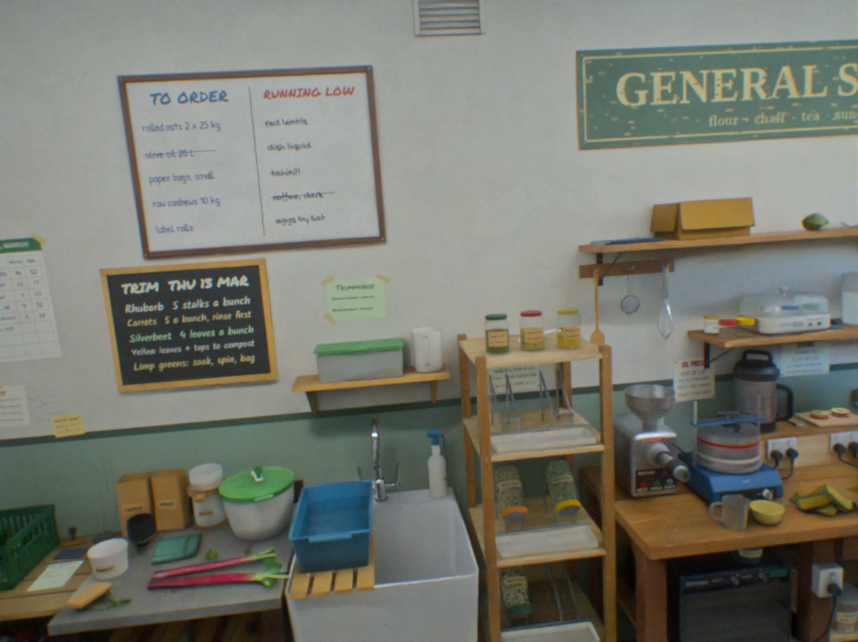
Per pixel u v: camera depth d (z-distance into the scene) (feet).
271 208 6.654
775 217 7.308
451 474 7.387
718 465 6.391
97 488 6.966
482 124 6.781
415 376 6.616
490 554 6.066
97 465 6.925
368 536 5.554
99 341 6.717
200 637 5.932
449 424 7.285
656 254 7.226
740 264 7.355
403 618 5.475
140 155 6.432
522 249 7.048
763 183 7.226
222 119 6.461
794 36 6.991
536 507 7.231
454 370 7.190
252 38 6.398
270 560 5.881
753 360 7.255
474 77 6.694
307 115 6.543
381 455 7.257
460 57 6.646
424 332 7.017
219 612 5.269
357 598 5.381
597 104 6.846
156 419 6.915
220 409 6.973
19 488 6.874
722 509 5.910
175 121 6.416
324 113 6.558
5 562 5.888
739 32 6.919
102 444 6.894
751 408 7.084
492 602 6.151
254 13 6.363
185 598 5.390
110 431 6.880
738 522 5.789
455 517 6.974
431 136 6.744
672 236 6.632
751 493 6.279
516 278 7.095
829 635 6.267
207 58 6.383
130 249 6.600
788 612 6.062
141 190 6.487
